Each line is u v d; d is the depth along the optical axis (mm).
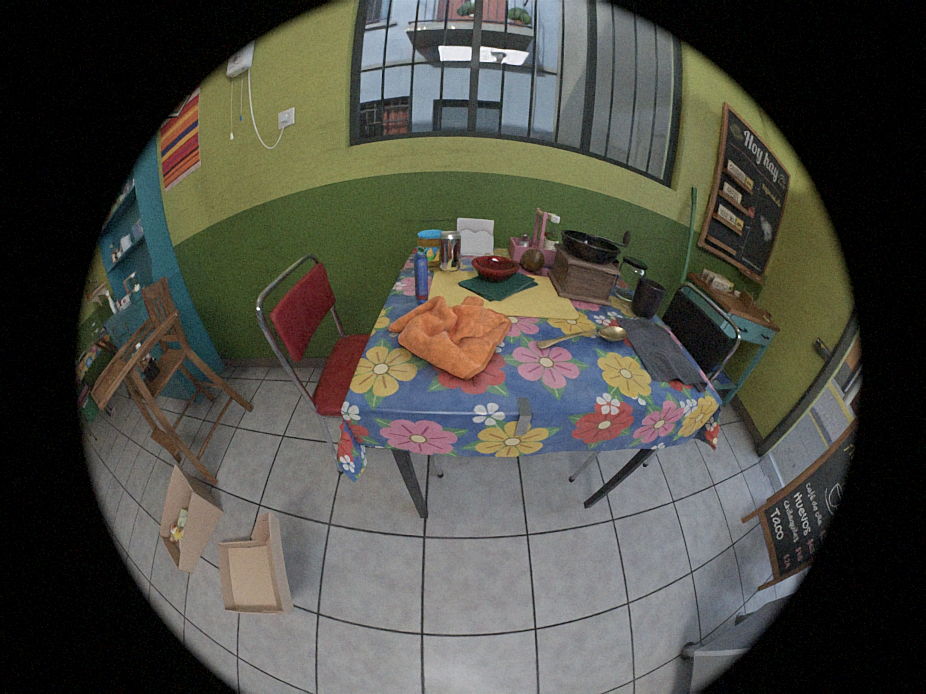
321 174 747
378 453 1112
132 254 565
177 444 617
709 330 651
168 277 756
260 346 1349
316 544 765
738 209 665
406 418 379
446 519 917
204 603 356
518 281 684
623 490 992
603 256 557
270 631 420
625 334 525
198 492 619
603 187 815
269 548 609
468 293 634
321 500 909
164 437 630
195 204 624
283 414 1208
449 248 682
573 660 462
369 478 1018
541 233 757
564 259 637
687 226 859
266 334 511
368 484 997
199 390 1044
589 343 516
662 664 326
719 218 726
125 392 1018
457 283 675
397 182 824
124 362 376
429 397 393
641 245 980
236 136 475
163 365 650
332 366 853
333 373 827
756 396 1126
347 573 705
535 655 502
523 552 821
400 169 787
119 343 616
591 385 425
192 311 1040
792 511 396
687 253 884
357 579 695
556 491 1011
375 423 388
